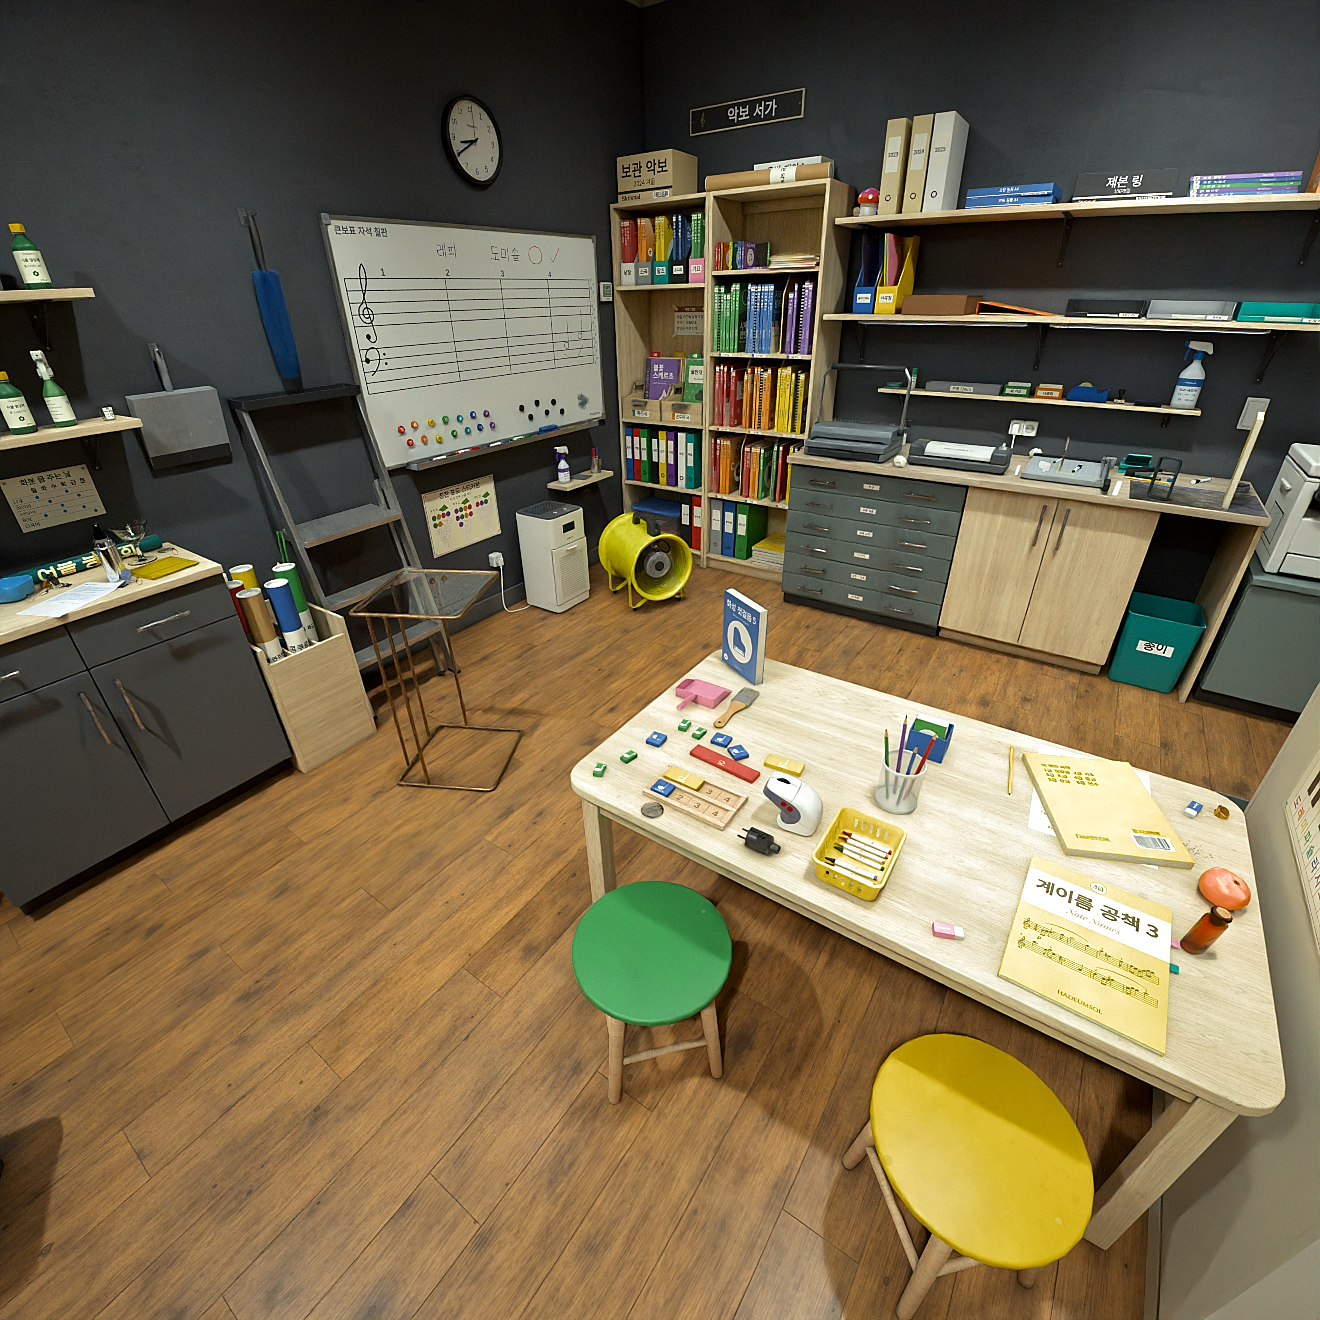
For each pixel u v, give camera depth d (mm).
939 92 2514
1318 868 913
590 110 2940
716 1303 999
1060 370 2689
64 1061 1344
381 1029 1414
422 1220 1103
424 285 2494
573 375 3315
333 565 2524
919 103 2568
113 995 1484
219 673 1899
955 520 2684
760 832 1126
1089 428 2716
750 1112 1253
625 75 3053
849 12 2563
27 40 1446
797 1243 1065
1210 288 2304
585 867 1823
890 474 2722
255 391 2116
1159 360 2482
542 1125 1239
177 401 1896
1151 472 2503
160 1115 1252
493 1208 1119
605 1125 1238
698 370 3554
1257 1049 799
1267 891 1058
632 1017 1103
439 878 1796
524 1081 1314
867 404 3213
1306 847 968
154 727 1786
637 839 1914
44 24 1460
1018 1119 940
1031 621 2676
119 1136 1216
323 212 2129
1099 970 902
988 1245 809
